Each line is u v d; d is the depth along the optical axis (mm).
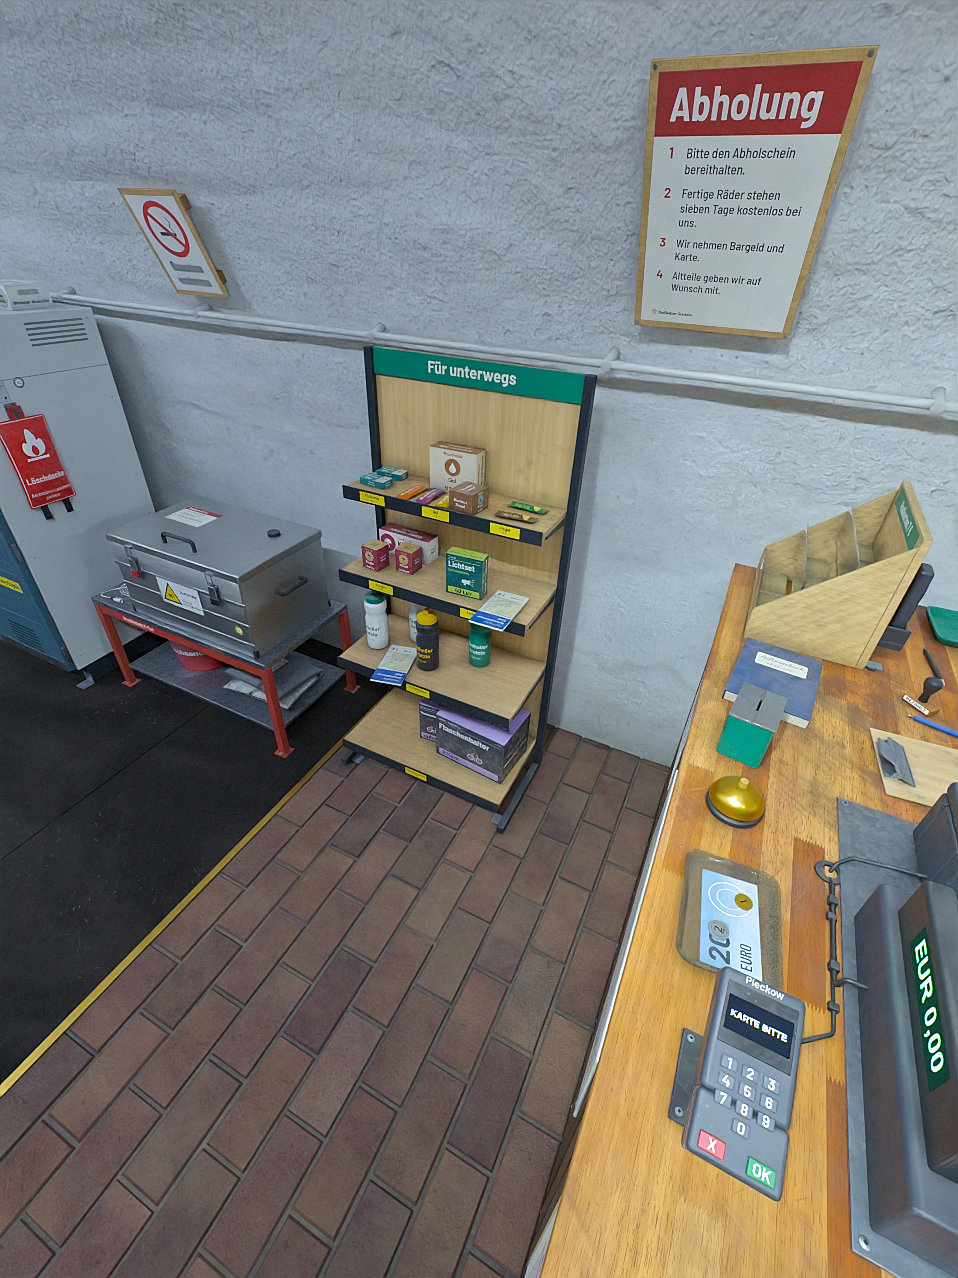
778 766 966
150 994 1502
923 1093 521
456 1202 1198
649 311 1270
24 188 1836
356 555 2390
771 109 915
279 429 2170
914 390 1206
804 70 864
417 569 1777
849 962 700
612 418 1571
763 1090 506
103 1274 1098
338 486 2217
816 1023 647
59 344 1994
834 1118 576
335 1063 1390
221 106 1334
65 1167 1219
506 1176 1235
